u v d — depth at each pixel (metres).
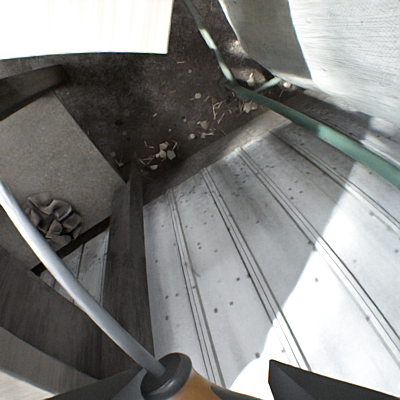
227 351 0.388
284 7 0.292
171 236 0.673
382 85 0.249
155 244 0.682
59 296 0.353
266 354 0.355
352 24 0.211
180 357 0.074
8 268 0.288
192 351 0.416
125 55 0.733
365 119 0.612
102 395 0.058
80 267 0.791
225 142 0.897
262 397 0.309
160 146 0.910
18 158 0.652
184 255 0.592
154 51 0.217
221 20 0.728
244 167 0.730
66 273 0.068
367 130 0.580
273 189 0.599
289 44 0.355
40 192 0.719
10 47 0.181
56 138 0.653
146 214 0.813
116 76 0.762
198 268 0.550
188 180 0.833
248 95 0.649
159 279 0.582
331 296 0.367
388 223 0.389
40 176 0.695
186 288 0.526
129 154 0.904
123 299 0.423
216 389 0.074
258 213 0.577
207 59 0.789
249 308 0.426
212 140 0.939
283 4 0.290
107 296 0.448
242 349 0.379
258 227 0.548
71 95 0.758
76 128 0.653
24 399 0.177
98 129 0.836
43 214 0.742
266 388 0.316
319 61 0.322
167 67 0.780
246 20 0.423
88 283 0.707
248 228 0.560
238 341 0.392
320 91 0.403
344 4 0.199
